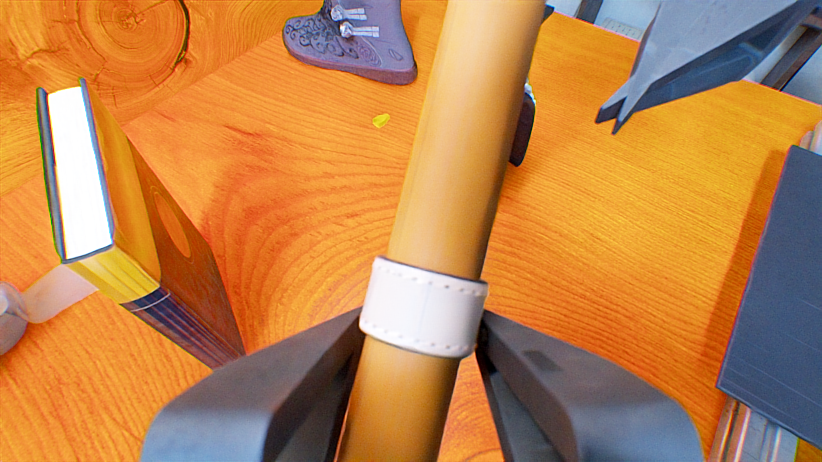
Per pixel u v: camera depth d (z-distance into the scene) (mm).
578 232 519
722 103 662
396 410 101
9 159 514
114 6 521
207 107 631
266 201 535
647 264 495
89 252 220
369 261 489
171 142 589
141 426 387
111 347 427
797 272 440
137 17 548
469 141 104
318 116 626
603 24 1299
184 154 577
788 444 355
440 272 101
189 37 617
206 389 76
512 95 108
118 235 231
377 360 105
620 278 484
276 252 493
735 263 499
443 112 106
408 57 635
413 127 617
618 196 552
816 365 386
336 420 109
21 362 417
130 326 439
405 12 792
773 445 356
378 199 541
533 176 569
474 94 104
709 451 386
